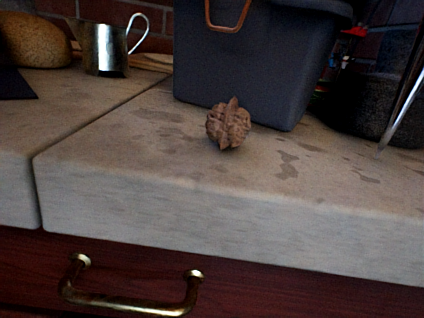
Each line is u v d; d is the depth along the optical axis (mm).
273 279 239
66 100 255
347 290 242
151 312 202
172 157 178
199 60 294
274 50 250
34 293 259
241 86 281
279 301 252
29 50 344
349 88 323
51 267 242
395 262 173
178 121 254
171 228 167
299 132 294
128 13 732
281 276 237
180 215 162
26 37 339
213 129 187
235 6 249
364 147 284
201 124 258
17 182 155
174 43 299
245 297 251
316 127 330
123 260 235
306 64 240
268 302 254
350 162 231
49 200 160
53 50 365
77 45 579
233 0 247
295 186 170
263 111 279
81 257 230
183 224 165
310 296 248
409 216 160
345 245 168
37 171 151
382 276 179
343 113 327
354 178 199
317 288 243
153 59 554
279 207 156
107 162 157
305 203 156
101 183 153
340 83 347
